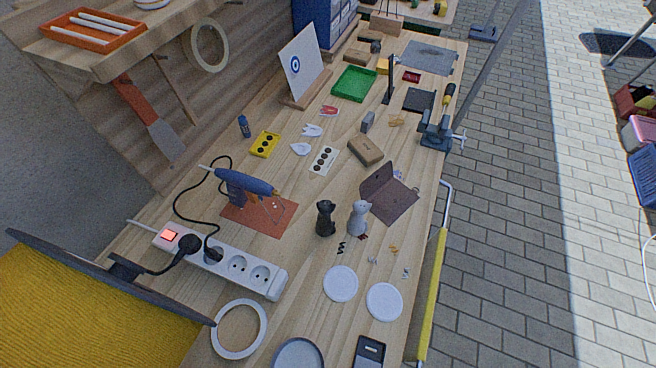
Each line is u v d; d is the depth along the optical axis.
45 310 0.174
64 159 0.542
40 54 0.322
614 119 2.008
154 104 0.521
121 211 0.708
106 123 0.449
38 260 0.188
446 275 1.320
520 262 1.367
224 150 0.715
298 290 0.519
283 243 0.572
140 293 0.194
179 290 0.514
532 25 2.817
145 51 0.347
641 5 3.175
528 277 1.329
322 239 0.580
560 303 1.260
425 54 1.005
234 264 0.520
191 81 0.586
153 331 0.206
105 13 0.355
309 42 0.801
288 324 0.486
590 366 1.122
